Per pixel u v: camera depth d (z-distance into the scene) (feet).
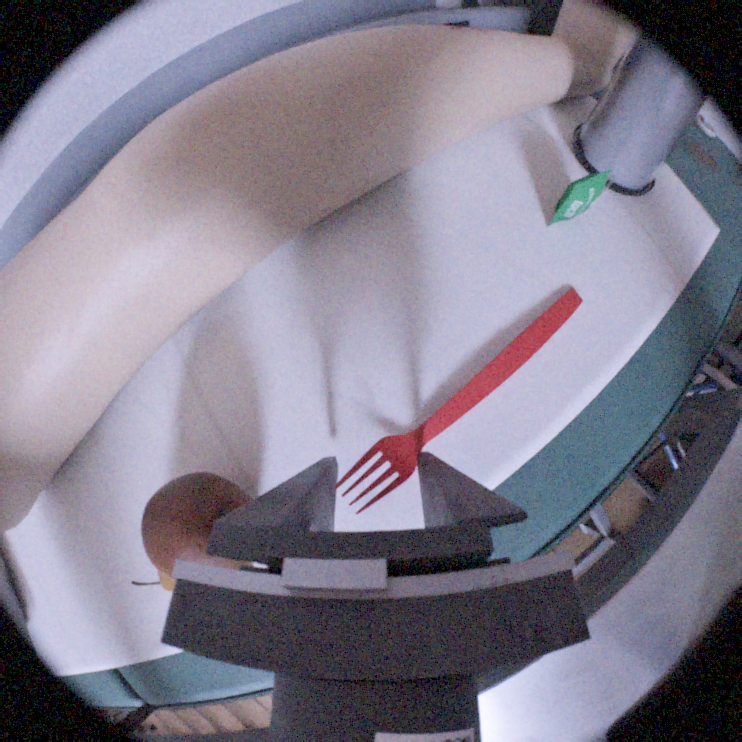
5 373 0.292
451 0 0.916
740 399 0.469
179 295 0.467
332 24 0.823
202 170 0.349
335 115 0.379
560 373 0.573
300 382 0.613
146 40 0.534
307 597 0.181
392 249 0.647
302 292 0.646
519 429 0.562
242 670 0.507
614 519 2.352
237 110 0.330
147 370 0.650
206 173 0.353
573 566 0.174
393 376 0.600
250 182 0.390
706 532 0.393
